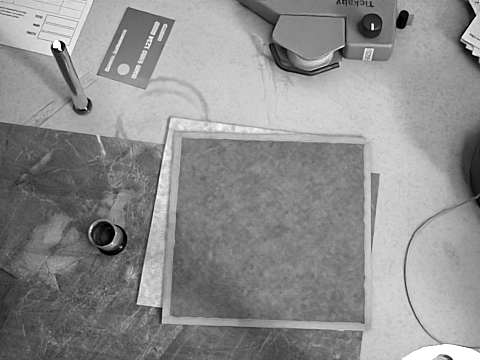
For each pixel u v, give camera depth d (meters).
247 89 0.879
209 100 0.875
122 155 0.851
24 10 0.913
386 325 0.791
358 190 0.834
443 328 0.790
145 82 0.881
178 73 0.886
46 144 0.855
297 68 0.868
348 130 0.863
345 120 0.867
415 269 0.811
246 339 0.785
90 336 0.785
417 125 0.866
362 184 0.837
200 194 0.832
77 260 0.812
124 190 0.838
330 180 0.838
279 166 0.843
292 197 0.831
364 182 0.837
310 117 0.868
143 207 0.832
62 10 0.912
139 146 0.855
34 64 0.889
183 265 0.806
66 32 0.902
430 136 0.861
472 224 0.827
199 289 0.798
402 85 0.882
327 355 0.780
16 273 0.806
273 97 0.876
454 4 0.918
